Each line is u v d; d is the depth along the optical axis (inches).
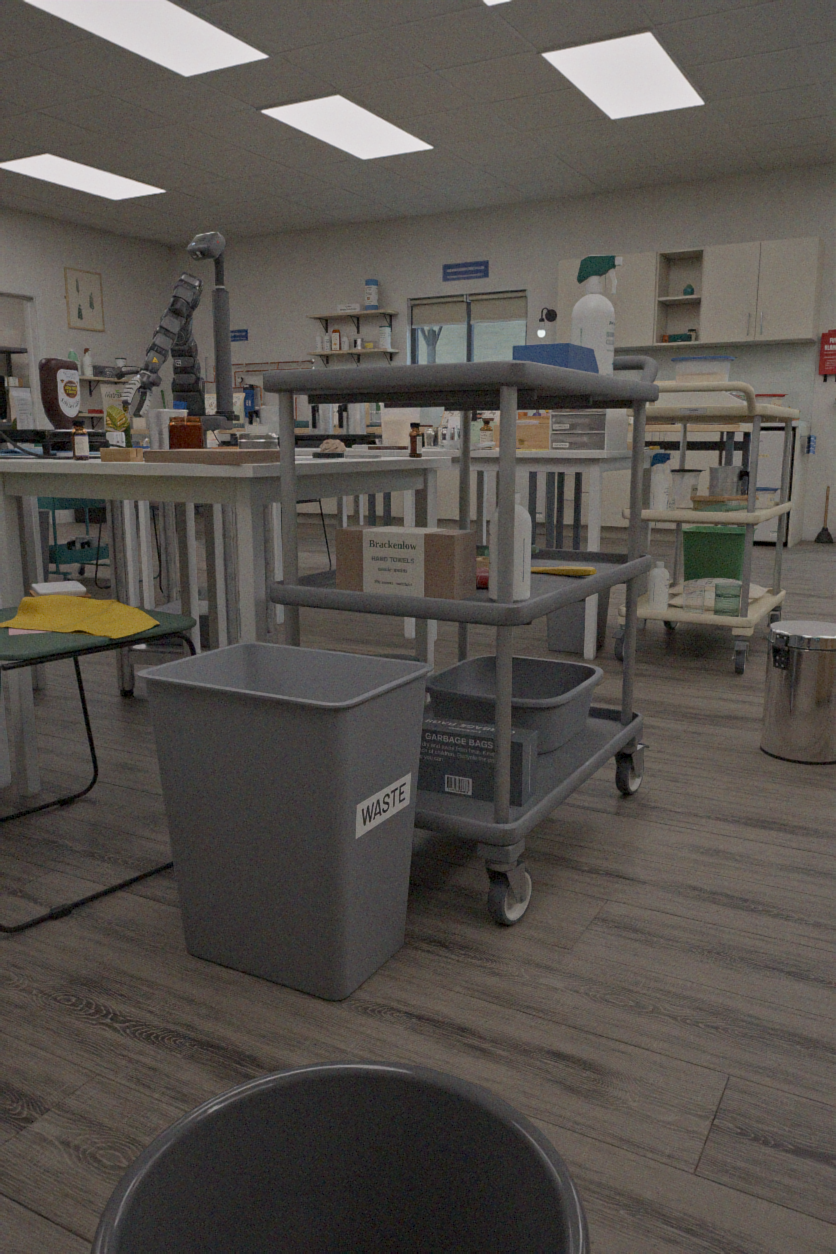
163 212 335.34
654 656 139.04
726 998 54.06
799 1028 51.31
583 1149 42.58
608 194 307.83
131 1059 48.78
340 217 343.76
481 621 56.98
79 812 81.06
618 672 129.53
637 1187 40.42
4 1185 40.55
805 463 288.58
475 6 176.01
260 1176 32.25
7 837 75.98
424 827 61.55
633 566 75.60
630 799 83.91
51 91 219.04
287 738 50.60
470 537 63.68
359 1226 33.32
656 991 54.75
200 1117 30.86
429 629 92.11
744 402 125.39
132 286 380.36
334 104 226.16
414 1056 49.00
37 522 189.11
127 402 97.65
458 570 62.61
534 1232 29.03
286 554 64.15
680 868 70.43
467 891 66.87
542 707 72.59
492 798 65.17
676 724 105.93
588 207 311.56
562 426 135.59
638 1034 50.80
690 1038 50.46
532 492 239.69
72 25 182.61
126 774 90.24
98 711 111.12
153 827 77.92
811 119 238.55
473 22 182.88
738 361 297.49
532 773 65.81
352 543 65.53
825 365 284.70
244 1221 31.88
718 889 67.14
